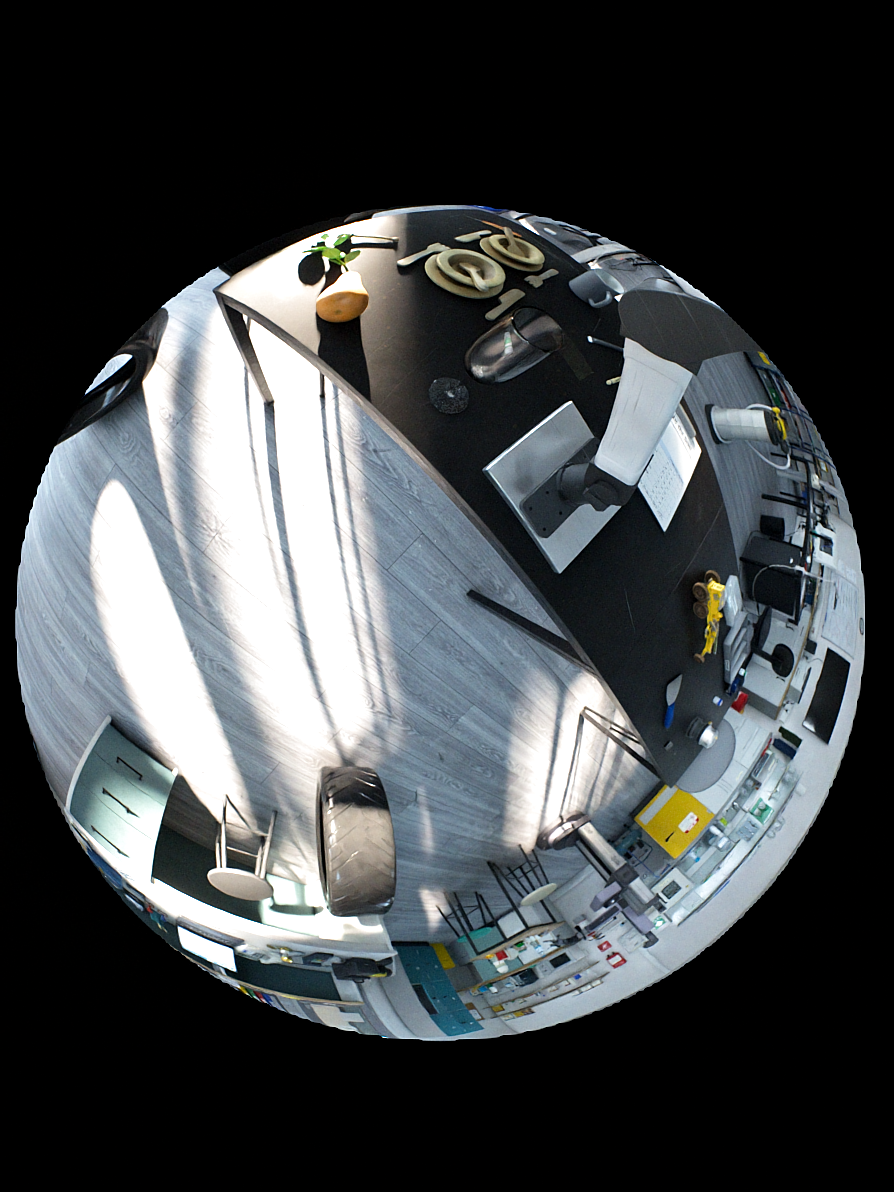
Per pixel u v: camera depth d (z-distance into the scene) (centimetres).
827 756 120.2
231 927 58.7
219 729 112.5
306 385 85.8
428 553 120.3
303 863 151.6
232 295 20.0
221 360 69.8
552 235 67.6
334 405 91.8
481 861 206.9
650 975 100.5
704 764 135.0
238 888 88.4
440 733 149.2
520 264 29.5
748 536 211.1
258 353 74.4
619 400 21.6
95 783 57.1
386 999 157.4
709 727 89.9
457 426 39.5
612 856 176.3
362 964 84.6
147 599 88.2
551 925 156.5
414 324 32.2
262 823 133.4
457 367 36.4
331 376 34.8
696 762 138.9
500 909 271.6
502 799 183.9
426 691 139.0
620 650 64.5
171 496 81.6
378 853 86.6
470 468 42.1
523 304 34.6
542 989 172.3
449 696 143.9
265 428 86.7
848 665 132.2
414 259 26.1
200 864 110.7
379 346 32.3
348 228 17.7
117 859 39.4
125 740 89.5
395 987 173.0
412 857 178.0
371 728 136.0
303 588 109.0
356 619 119.1
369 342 31.6
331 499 102.7
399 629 126.0
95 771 61.2
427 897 206.9
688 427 52.3
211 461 83.5
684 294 5.2
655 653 70.4
